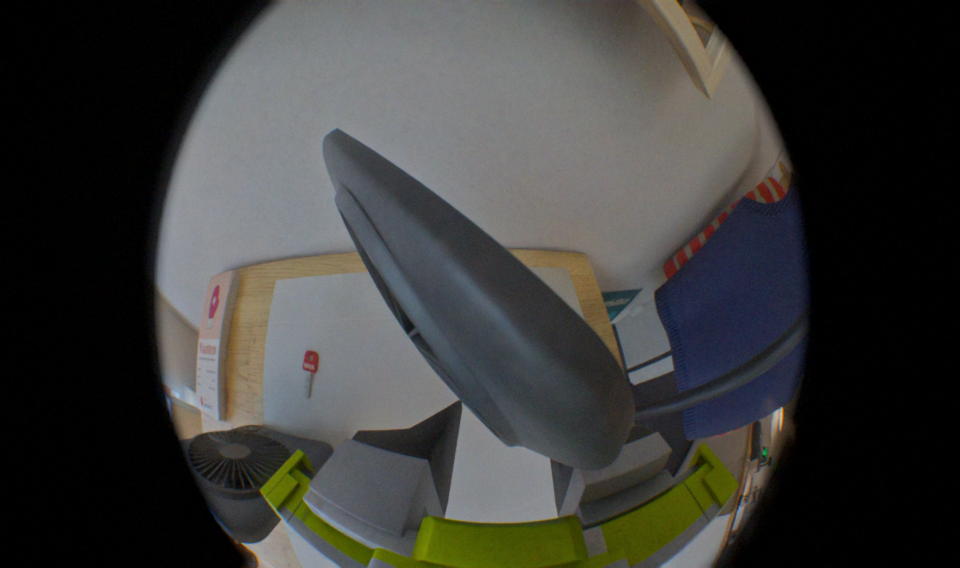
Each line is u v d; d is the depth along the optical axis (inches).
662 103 5.01
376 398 7.63
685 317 14.39
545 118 6.67
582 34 3.45
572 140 7.59
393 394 7.94
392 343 8.82
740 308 7.56
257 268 7.45
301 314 7.77
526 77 5.18
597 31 3.18
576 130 7.14
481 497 6.96
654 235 15.65
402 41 3.40
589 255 16.76
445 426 3.31
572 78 5.10
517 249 13.30
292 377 6.48
